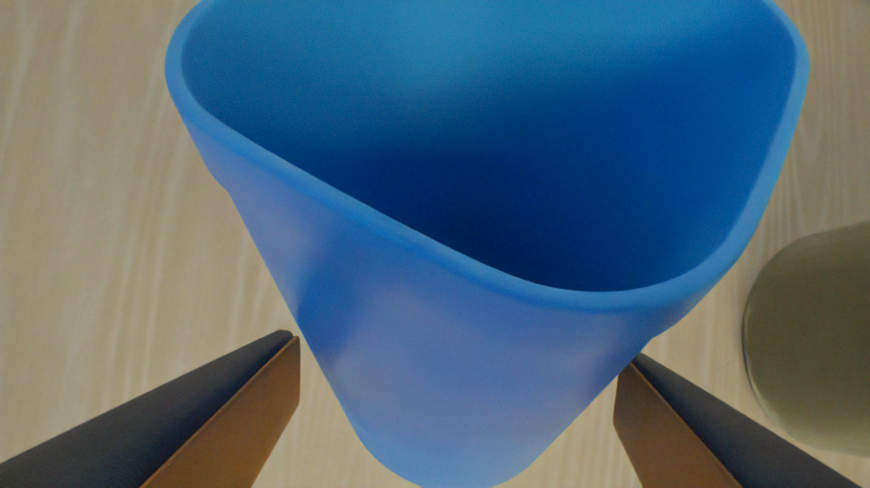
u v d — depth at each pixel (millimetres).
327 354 91
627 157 106
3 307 212
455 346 62
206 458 68
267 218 62
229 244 231
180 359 222
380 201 124
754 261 275
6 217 216
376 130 111
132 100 231
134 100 231
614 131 105
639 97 98
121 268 222
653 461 86
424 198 132
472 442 89
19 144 220
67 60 228
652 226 104
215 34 70
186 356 223
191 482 64
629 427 100
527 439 89
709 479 67
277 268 76
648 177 104
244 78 77
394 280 55
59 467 54
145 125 231
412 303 57
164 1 239
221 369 86
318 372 231
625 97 100
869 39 312
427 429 91
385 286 57
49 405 210
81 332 216
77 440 60
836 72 302
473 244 143
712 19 83
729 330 267
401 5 99
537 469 242
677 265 80
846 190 292
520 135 117
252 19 75
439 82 112
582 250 126
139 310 221
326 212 53
